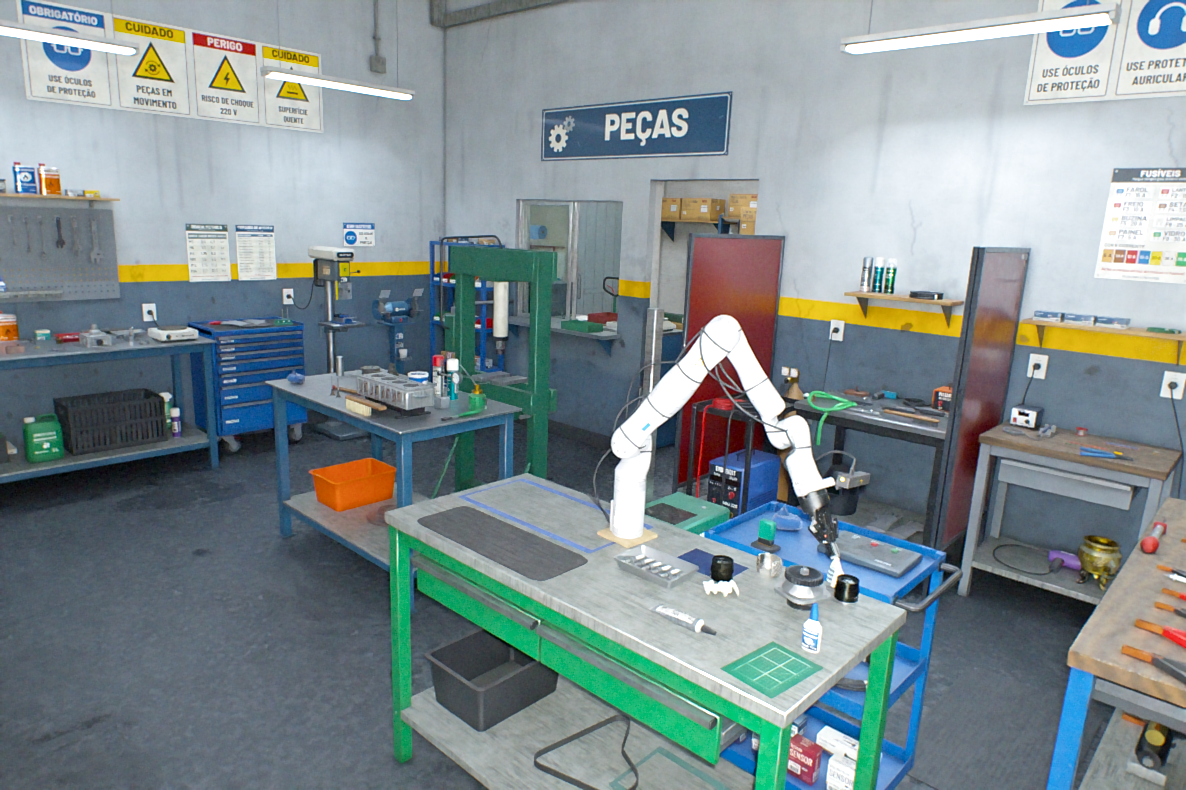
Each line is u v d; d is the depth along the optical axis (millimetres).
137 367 5558
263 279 6105
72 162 5050
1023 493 4143
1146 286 3650
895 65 4295
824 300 4773
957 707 2998
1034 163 3898
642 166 5591
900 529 4192
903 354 4484
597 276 8813
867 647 1751
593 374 6207
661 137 5437
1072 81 3736
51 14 4824
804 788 2387
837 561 1961
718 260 4418
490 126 6646
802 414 4316
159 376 5677
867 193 4500
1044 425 4014
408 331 7183
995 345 3833
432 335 7213
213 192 5720
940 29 3598
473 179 6894
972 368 3628
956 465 3718
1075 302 3858
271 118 5925
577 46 5857
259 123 5866
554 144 6152
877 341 4579
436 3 6724
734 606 1898
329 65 6184
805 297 4857
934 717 2930
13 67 4739
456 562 2200
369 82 6459
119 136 5217
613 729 2482
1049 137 3838
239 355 5581
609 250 8882
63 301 5154
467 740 2401
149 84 5287
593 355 6179
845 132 4540
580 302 8687
